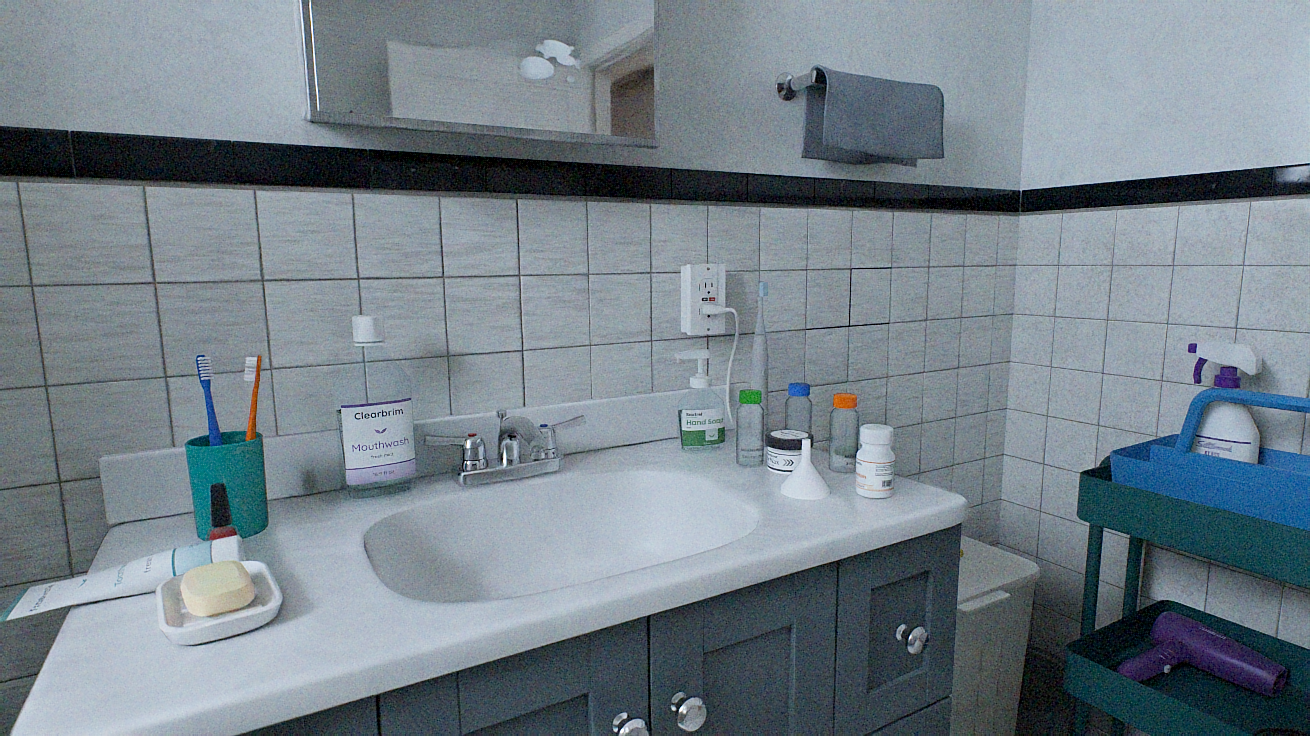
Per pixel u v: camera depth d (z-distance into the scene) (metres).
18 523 0.797
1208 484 1.058
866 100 1.225
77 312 0.800
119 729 0.465
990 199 1.551
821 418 1.387
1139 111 1.390
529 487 0.973
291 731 0.527
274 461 0.899
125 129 0.806
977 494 1.665
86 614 0.615
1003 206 1.576
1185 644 1.286
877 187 1.380
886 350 1.454
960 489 1.631
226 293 0.869
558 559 0.990
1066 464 1.567
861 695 0.841
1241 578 1.304
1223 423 1.170
